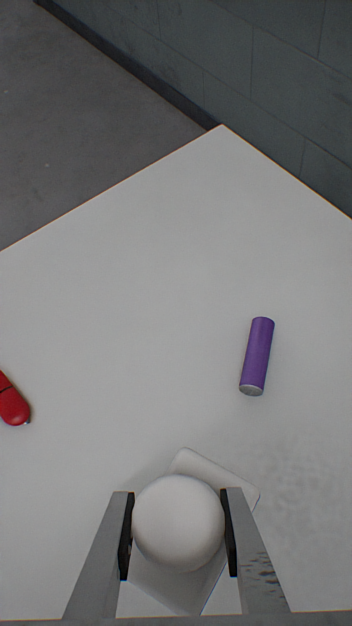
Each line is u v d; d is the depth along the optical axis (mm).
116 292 478
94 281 487
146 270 488
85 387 429
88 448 401
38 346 455
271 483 374
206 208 522
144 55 1908
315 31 1203
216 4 1430
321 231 492
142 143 1834
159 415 410
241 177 540
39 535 371
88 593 122
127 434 404
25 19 2376
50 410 422
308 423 395
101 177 1762
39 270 500
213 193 532
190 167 555
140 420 410
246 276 473
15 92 2075
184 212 522
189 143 576
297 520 359
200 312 457
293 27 1250
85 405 421
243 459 385
